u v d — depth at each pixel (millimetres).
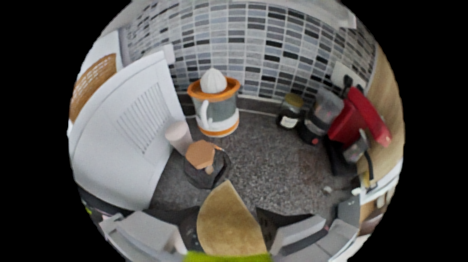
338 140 269
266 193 220
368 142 142
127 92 103
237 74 326
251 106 396
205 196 213
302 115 369
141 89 134
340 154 235
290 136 335
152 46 234
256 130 350
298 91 318
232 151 297
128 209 92
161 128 219
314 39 159
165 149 243
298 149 300
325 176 231
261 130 350
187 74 348
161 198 192
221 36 227
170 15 138
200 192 218
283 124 329
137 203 124
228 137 329
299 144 313
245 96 386
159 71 164
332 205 165
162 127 222
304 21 125
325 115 215
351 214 100
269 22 167
